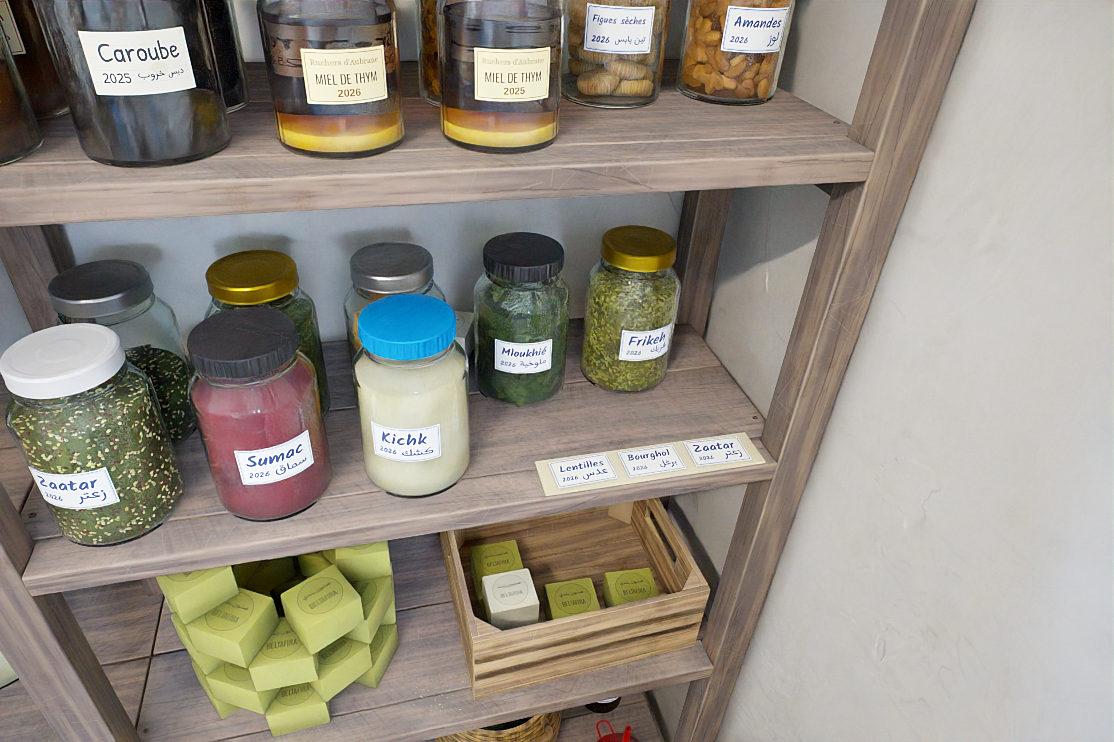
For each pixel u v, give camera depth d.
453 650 0.937
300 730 0.843
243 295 0.634
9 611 0.591
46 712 0.671
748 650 0.985
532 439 0.740
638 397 0.807
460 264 0.880
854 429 0.712
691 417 0.782
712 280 0.914
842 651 0.772
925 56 0.510
